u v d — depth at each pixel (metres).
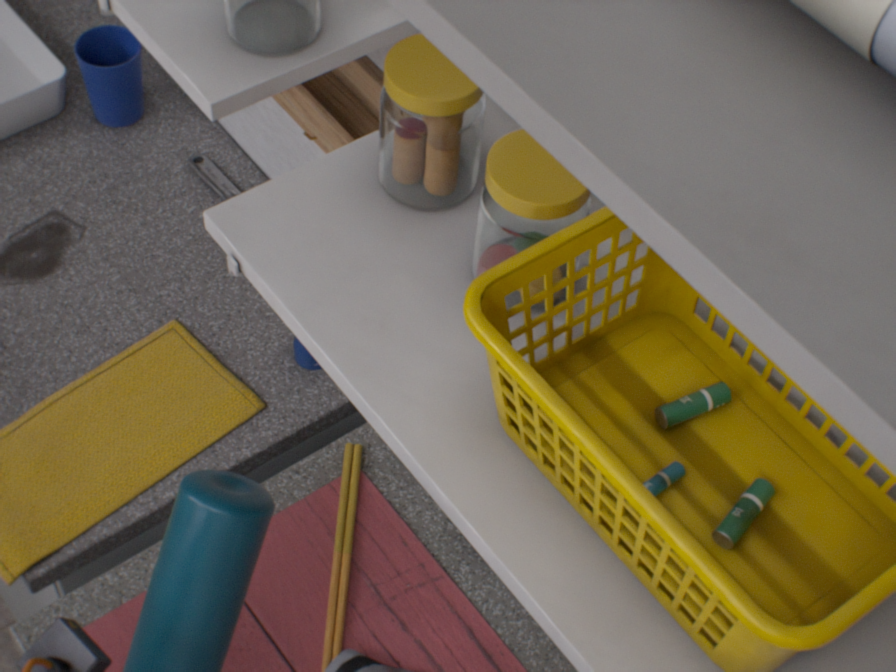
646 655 0.769
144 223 1.521
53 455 1.323
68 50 1.686
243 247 0.933
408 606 1.245
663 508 0.701
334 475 1.327
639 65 0.562
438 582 1.262
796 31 0.583
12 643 2.154
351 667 1.159
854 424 0.473
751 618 0.667
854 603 0.675
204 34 1.034
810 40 0.580
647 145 0.534
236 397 1.380
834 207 0.520
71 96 1.637
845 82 0.565
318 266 0.927
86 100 1.634
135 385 1.382
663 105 0.548
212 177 1.559
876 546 0.818
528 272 0.805
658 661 0.767
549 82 0.552
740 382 0.887
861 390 0.467
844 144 0.542
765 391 0.877
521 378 0.748
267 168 1.574
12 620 2.178
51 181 1.550
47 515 1.285
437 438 0.849
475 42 0.564
